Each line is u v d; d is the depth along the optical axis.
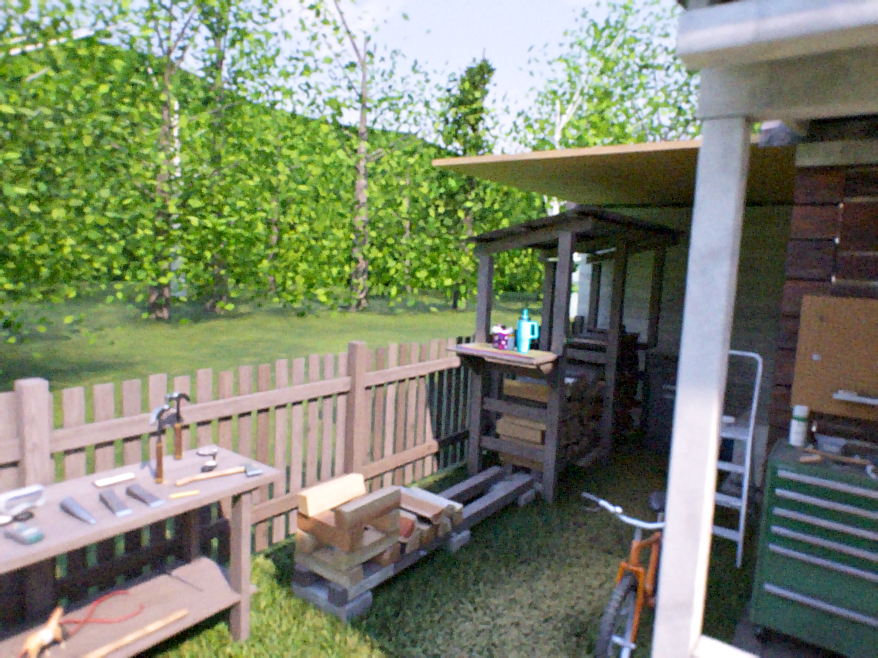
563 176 4.634
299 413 3.585
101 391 2.626
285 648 2.639
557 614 3.006
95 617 2.419
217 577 2.757
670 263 6.244
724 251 1.328
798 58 1.222
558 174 4.545
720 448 6.005
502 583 3.289
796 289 3.055
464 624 2.907
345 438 3.926
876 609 2.533
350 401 3.876
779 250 5.637
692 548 1.410
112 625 2.373
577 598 3.238
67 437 2.496
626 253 5.167
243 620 2.647
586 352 5.436
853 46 1.080
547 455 4.393
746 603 3.155
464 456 5.196
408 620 2.878
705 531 1.416
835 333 2.947
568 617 2.996
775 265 5.665
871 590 2.539
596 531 3.980
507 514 4.107
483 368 4.704
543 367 4.099
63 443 2.486
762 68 1.262
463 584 3.229
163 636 2.333
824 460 2.782
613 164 3.993
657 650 1.476
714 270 1.343
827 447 2.871
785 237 5.601
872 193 2.849
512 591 3.277
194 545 2.861
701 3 1.149
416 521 3.213
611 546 3.797
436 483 4.647
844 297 2.916
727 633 2.909
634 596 2.547
